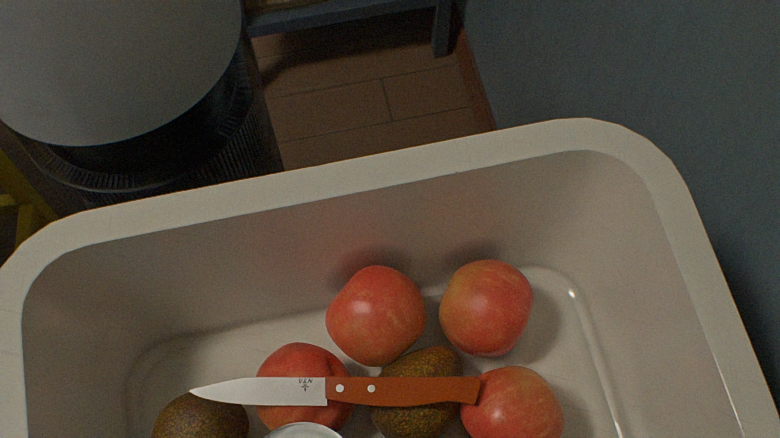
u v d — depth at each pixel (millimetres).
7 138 1480
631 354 571
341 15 1368
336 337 560
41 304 490
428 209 535
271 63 1536
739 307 698
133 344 602
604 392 617
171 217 490
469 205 543
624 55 816
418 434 552
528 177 528
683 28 677
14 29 438
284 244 535
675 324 499
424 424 548
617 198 534
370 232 545
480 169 506
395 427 551
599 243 582
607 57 862
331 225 526
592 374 622
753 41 573
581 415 611
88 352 552
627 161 505
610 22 830
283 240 530
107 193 634
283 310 624
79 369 536
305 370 535
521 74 1199
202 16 524
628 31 791
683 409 509
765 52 561
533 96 1164
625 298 563
